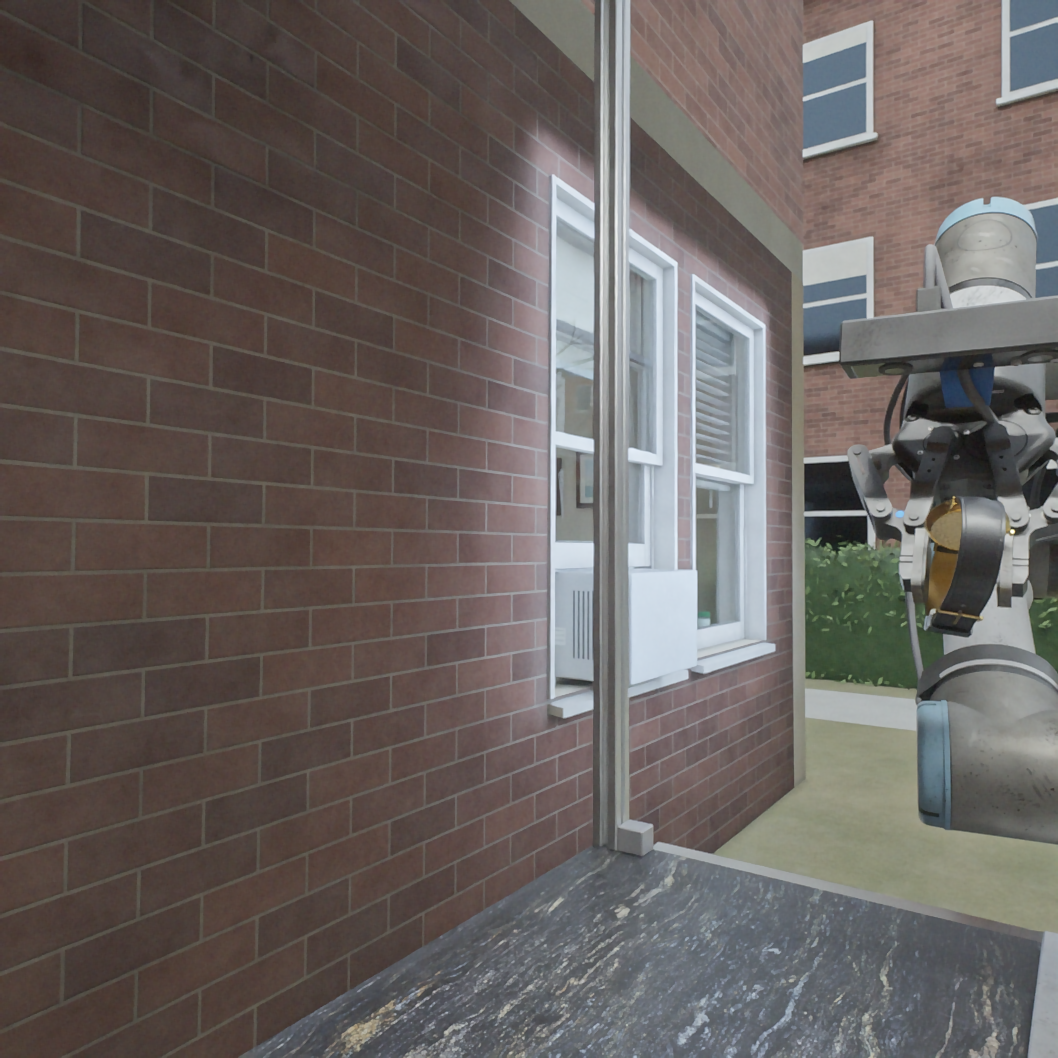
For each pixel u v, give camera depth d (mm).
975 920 722
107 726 1197
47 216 1138
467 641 1892
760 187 3667
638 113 2661
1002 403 478
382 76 1686
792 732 3965
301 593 1493
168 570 1278
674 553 2835
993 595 672
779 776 3789
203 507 1330
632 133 2624
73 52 1171
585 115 2376
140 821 1237
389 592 1682
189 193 1318
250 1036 1394
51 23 1147
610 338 889
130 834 1224
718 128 3249
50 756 1131
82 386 1173
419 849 1748
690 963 637
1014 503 441
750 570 3659
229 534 1369
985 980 617
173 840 1280
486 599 1954
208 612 1335
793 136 4094
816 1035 545
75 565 1161
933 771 560
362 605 1619
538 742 2132
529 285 2124
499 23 2029
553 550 2185
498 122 2020
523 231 2104
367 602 1630
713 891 770
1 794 1081
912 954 655
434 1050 526
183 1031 1292
